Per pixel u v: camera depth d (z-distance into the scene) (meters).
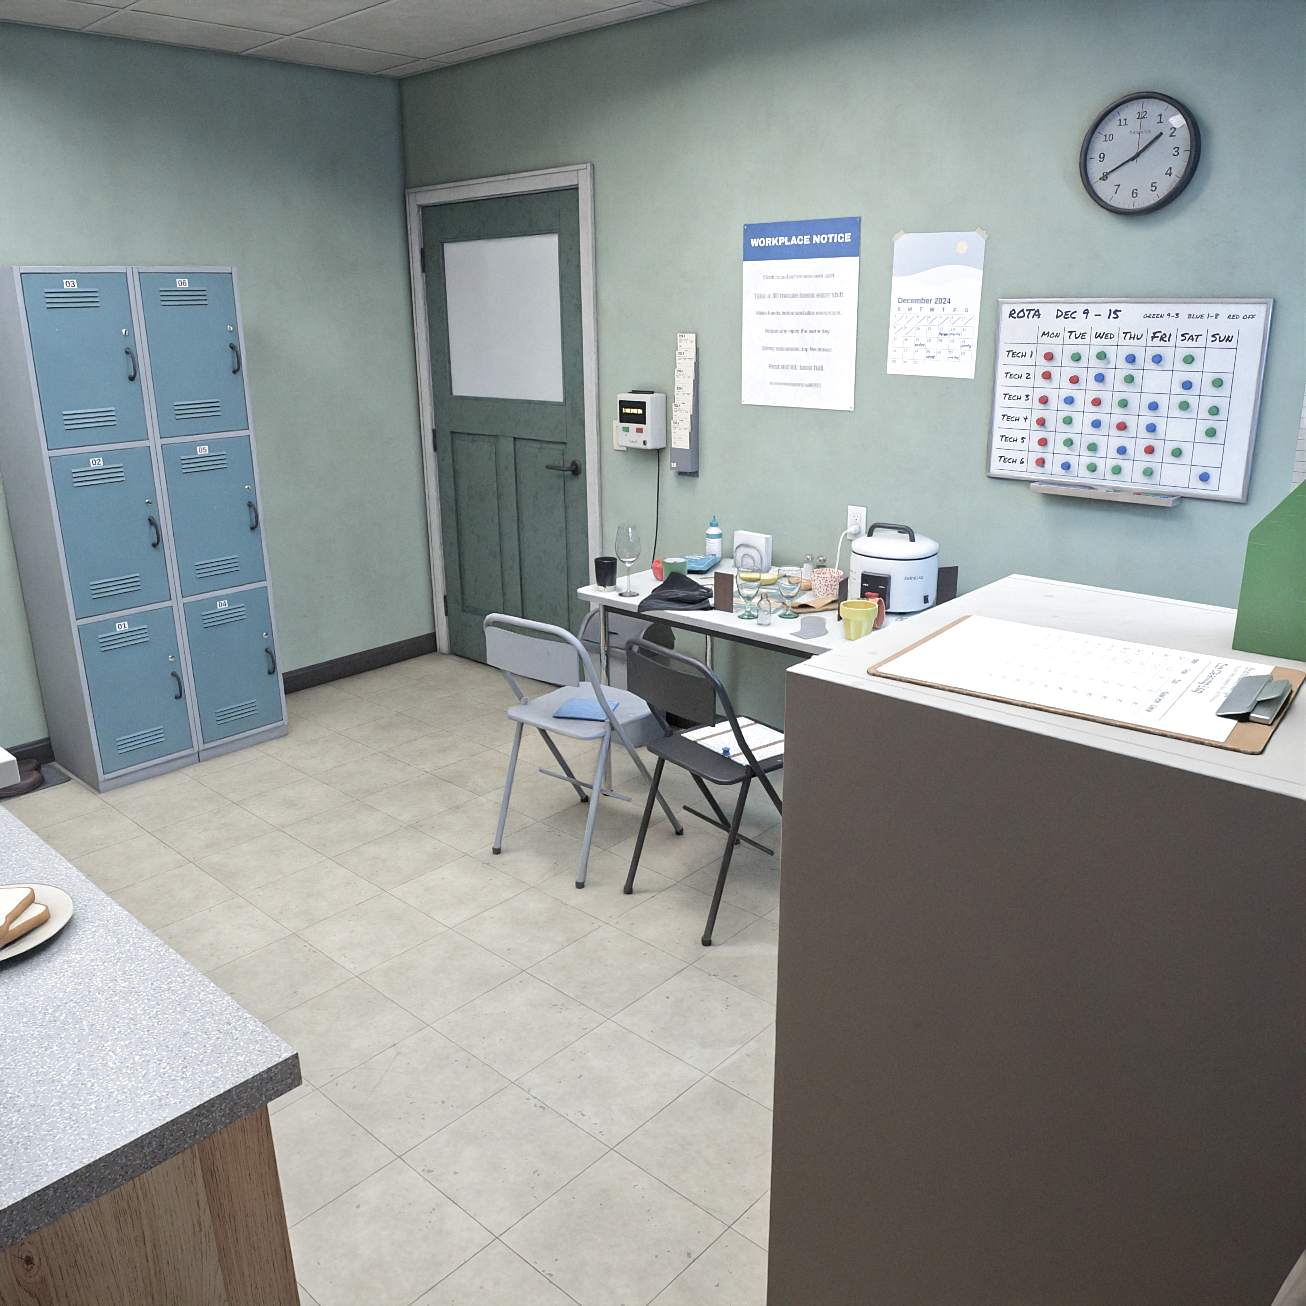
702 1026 2.577
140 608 3.838
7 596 3.922
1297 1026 0.734
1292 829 0.708
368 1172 2.139
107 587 3.736
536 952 2.885
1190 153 2.680
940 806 0.890
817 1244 1.111
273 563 4.701
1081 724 0.828
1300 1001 0.729
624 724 3.237
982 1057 0.918
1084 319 2.986
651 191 3.904
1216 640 1.030
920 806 0.903
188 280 3.735
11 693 3.997
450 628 5.350
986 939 0.889
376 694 4.849
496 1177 2.126
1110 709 0.847
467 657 5.311
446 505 5.144
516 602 4.960
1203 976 0.771
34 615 3.911
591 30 3.915
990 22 2.973
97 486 3.645
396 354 4.954
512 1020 2.607
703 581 3.689
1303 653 0.962
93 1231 0.965
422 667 5.209
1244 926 0.744
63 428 3.527
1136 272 2.876
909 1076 0.977
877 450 3.534
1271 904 0.728
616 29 3.838
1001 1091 0.913
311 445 4.726
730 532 4.026
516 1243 1.970
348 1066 2.448
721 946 2.902
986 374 3.226
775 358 3.712
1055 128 2.926
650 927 2.996
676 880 3.242
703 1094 2.350
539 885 3.223
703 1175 2.125
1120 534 3.069
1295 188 2.582
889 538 3.259
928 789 0.894
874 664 0.974
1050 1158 0.895
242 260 4.332
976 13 2.992
